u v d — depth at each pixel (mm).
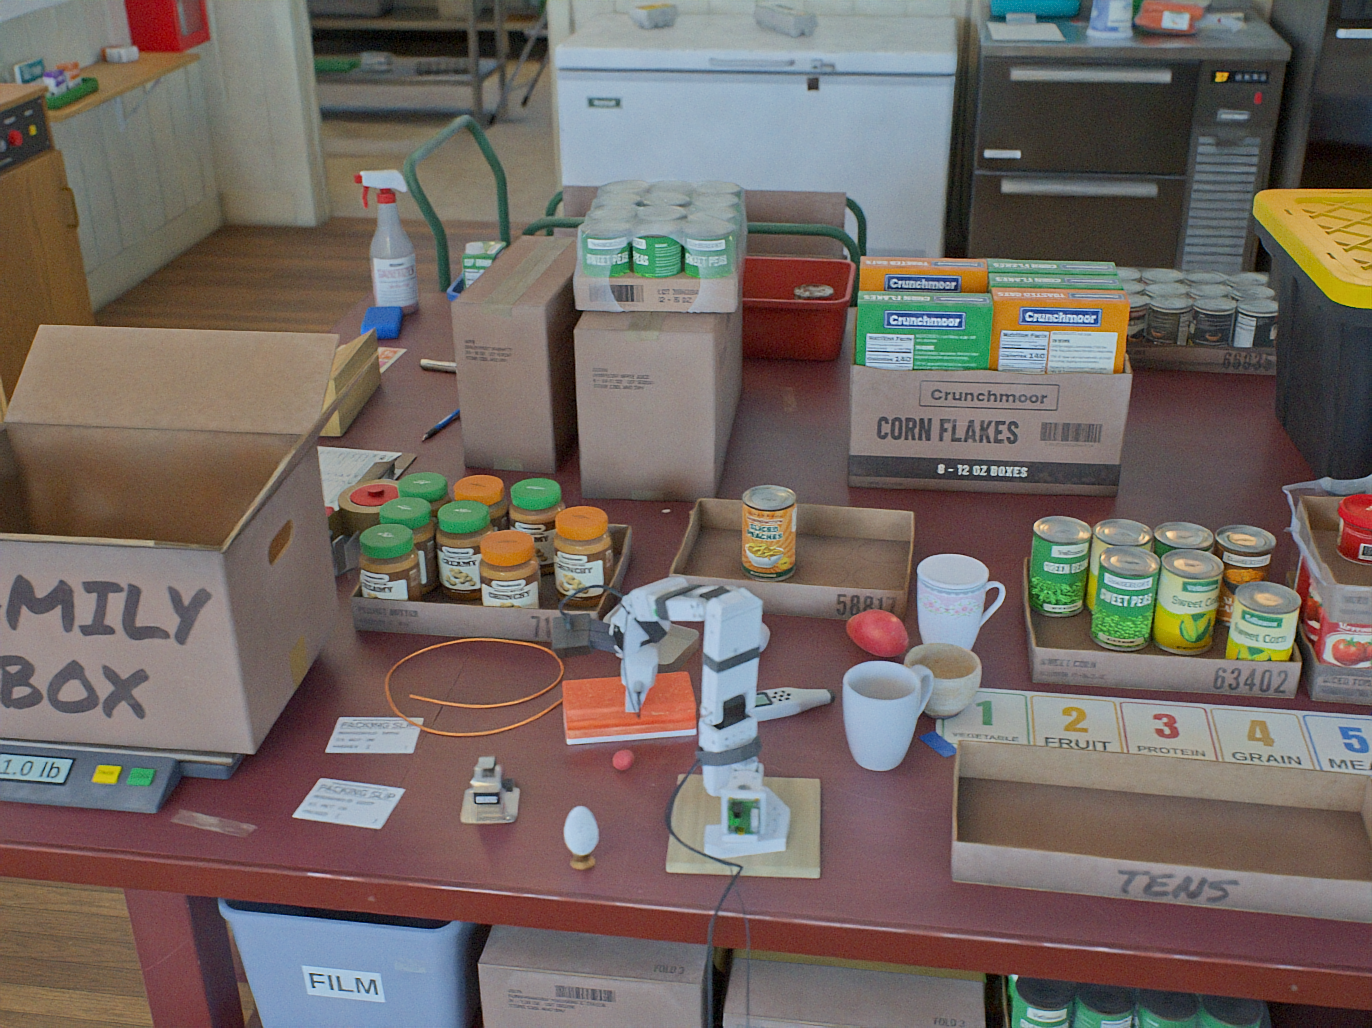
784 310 2862
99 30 5522
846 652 1999
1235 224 5118
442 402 2760
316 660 2002
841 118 5151
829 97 5127
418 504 2122
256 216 6513
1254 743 1806
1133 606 1954
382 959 2111
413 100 8668
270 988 2177
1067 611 2057
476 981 2258
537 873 1624
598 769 1784
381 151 7636
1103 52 4901
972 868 1589
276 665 1799
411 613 2040
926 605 1949
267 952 2139
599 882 1610
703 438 2335
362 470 2500
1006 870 1582
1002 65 4978
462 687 1940
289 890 1643
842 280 3063
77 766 1755
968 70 5819
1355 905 1529
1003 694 1905
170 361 1964
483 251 2916
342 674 1971
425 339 3045
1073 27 5180
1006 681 1933
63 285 4684
